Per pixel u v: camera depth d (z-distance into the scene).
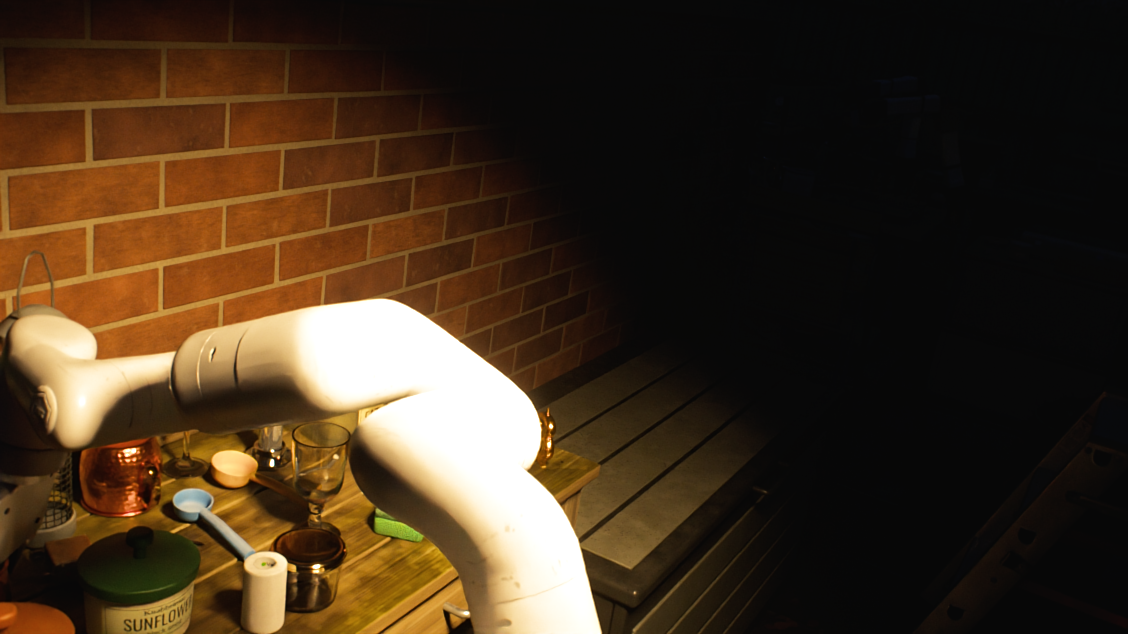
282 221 1.640
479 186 2.099
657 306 3.071
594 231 2.612
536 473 1.533
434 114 1.903
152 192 1.408
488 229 2.178
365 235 1.829
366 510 1.366
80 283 1.352
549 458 1.535
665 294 3.060
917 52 7.673
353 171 1.753
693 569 1.972
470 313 2.210
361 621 1.143
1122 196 4.727
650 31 2.572
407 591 1.208
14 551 1.035
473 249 2.153
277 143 1.583
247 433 1.523
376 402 0.797
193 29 1.390
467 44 1.928
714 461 2.165
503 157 2.146
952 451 3.691
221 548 1.237
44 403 0.848
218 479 1.349
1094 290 3.349
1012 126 7.459
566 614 0.679
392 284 1.938
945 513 3.461
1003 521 2.656
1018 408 3.546
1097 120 6.272
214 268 1.543
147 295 1.450
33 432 0.915
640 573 1.726
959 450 3.678
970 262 3.521
